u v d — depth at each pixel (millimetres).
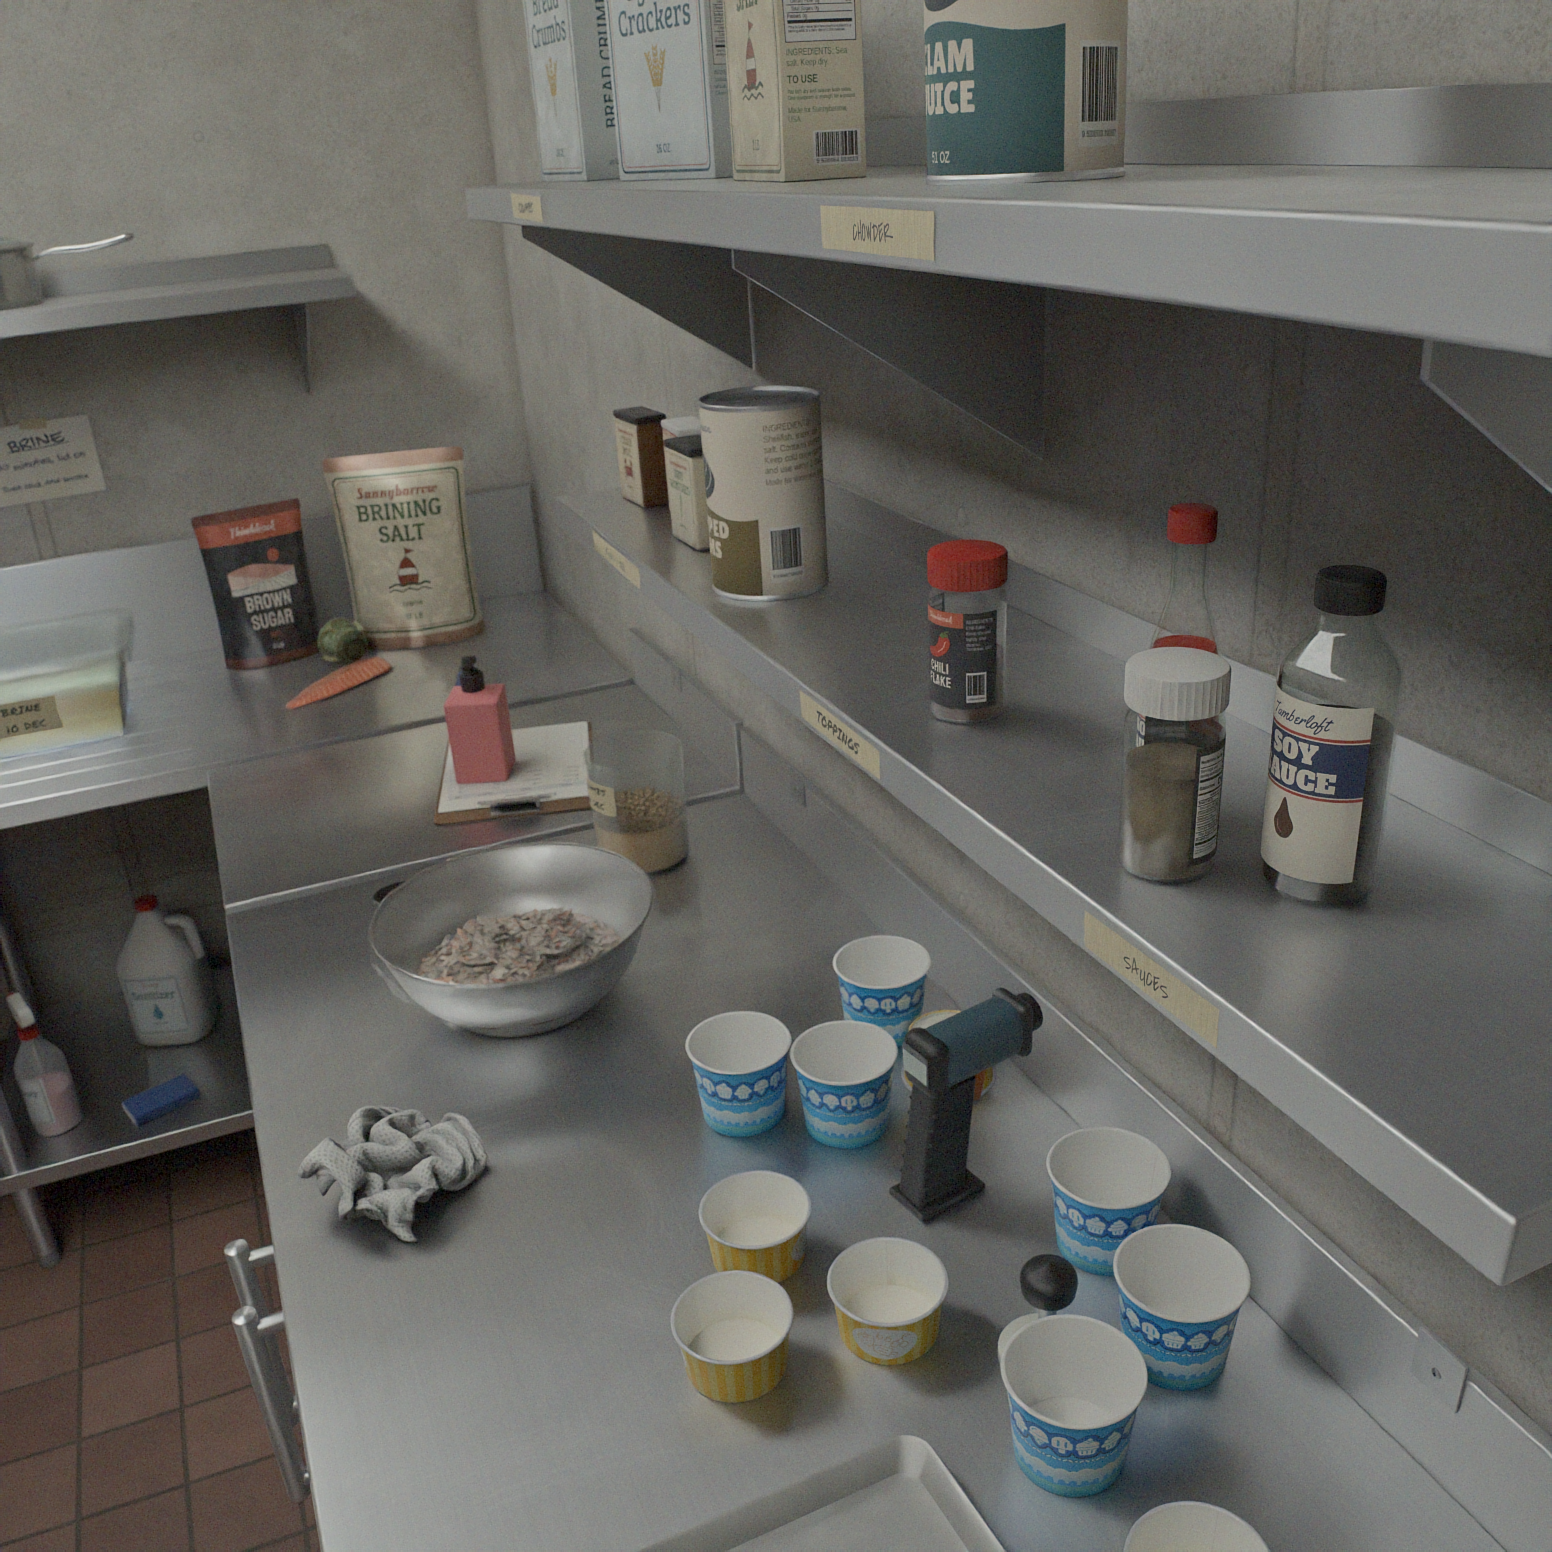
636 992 1536
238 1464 2046
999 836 840
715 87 1134
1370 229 413
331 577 2772
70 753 2266
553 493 2737
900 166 1209
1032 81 704
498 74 2467
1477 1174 547
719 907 1696
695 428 1504
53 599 2579
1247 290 467
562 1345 1084
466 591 2649
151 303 2219
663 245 1566
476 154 2610
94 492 2557
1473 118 695
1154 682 727
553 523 2790
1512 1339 858
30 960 2817
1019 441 1121
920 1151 1179
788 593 1275
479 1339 1094
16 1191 2356
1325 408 846
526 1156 1294
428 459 2562
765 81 951
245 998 1566
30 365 2439
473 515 2842
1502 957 685
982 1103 1328
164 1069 2608
